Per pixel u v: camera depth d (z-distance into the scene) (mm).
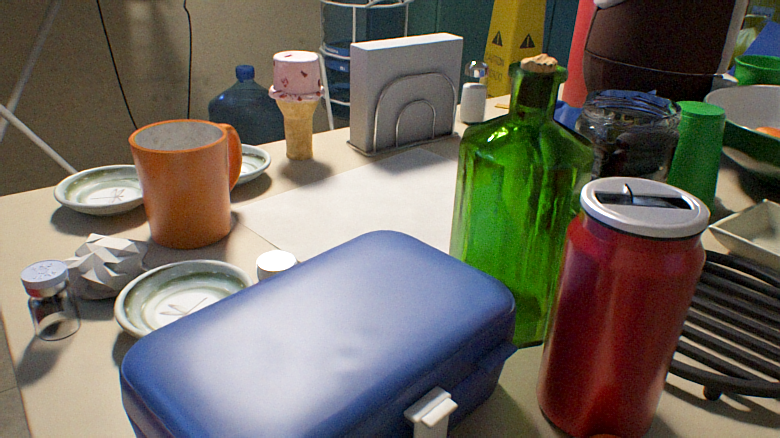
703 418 374
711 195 611
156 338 310
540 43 1918
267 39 2239
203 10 2061
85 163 2037
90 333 425
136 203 567
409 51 711
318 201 619
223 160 515
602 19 769
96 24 1888
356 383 286
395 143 749
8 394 1356
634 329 308
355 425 271
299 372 291
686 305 310
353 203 617
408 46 707
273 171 683
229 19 2126
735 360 424
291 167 695
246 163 677
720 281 480
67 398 371
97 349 411
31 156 1932
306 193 634
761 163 612
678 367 389
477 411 372
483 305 344
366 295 349
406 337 317
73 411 362
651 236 288
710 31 722
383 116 727
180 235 518
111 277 444
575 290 320
